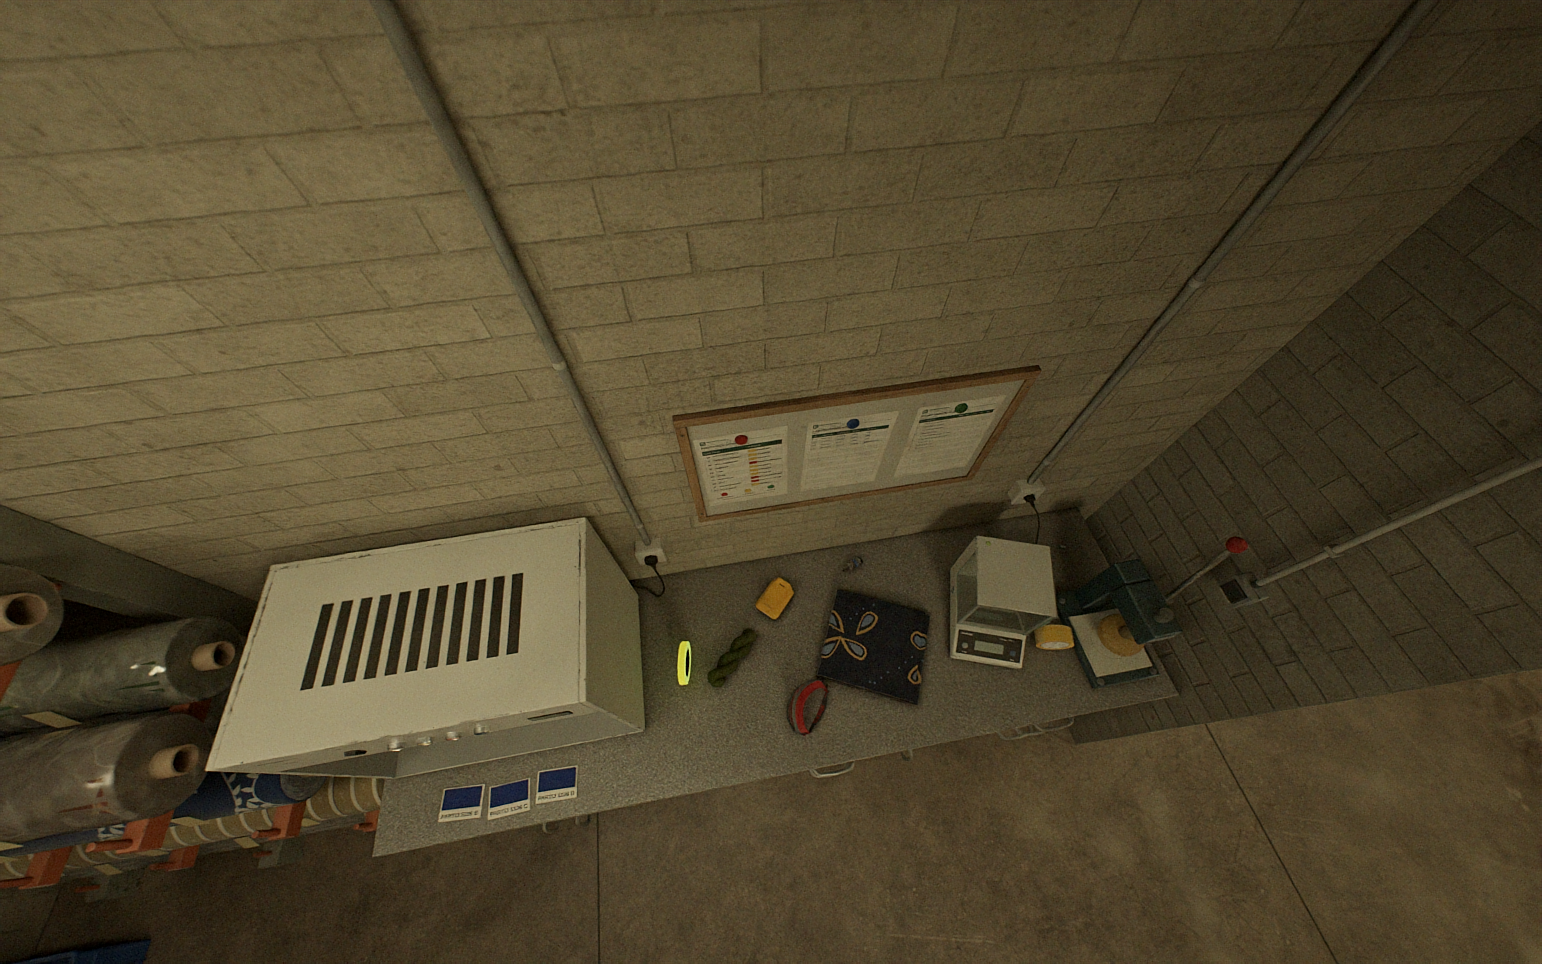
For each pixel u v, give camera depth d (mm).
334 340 778
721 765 1461
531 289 763
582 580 1145
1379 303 1048
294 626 1094
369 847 2115
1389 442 1066
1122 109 690
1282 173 802
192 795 1303
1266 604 1368
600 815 2170
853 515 1613
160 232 616
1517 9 669
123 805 990
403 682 1037
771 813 2173
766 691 1560
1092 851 2106
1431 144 821
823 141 659
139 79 501
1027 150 715
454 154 581
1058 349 1095
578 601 1121
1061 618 1657
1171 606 1671
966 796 2203
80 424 827
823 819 2162
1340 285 1077
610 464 1130
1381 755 2279
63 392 774
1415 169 858
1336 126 766
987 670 1590
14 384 749
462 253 700
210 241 634
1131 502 1769
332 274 694
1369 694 1169
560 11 512
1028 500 1605
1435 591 1031
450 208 649
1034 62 624
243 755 972
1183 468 1550
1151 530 1703
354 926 1989
